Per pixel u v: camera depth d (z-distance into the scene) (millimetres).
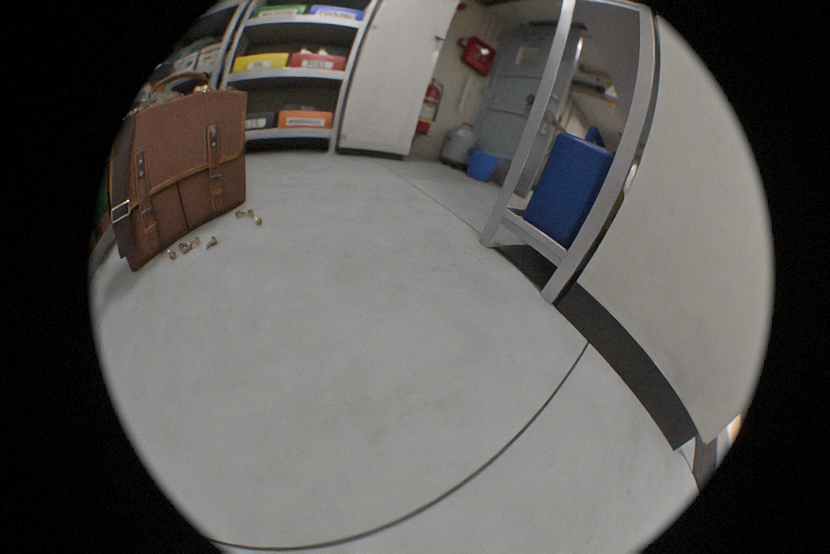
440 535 84
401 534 81
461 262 452
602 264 316
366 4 575
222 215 337
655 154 176
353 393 183
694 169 112
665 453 113
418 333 271
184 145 142
